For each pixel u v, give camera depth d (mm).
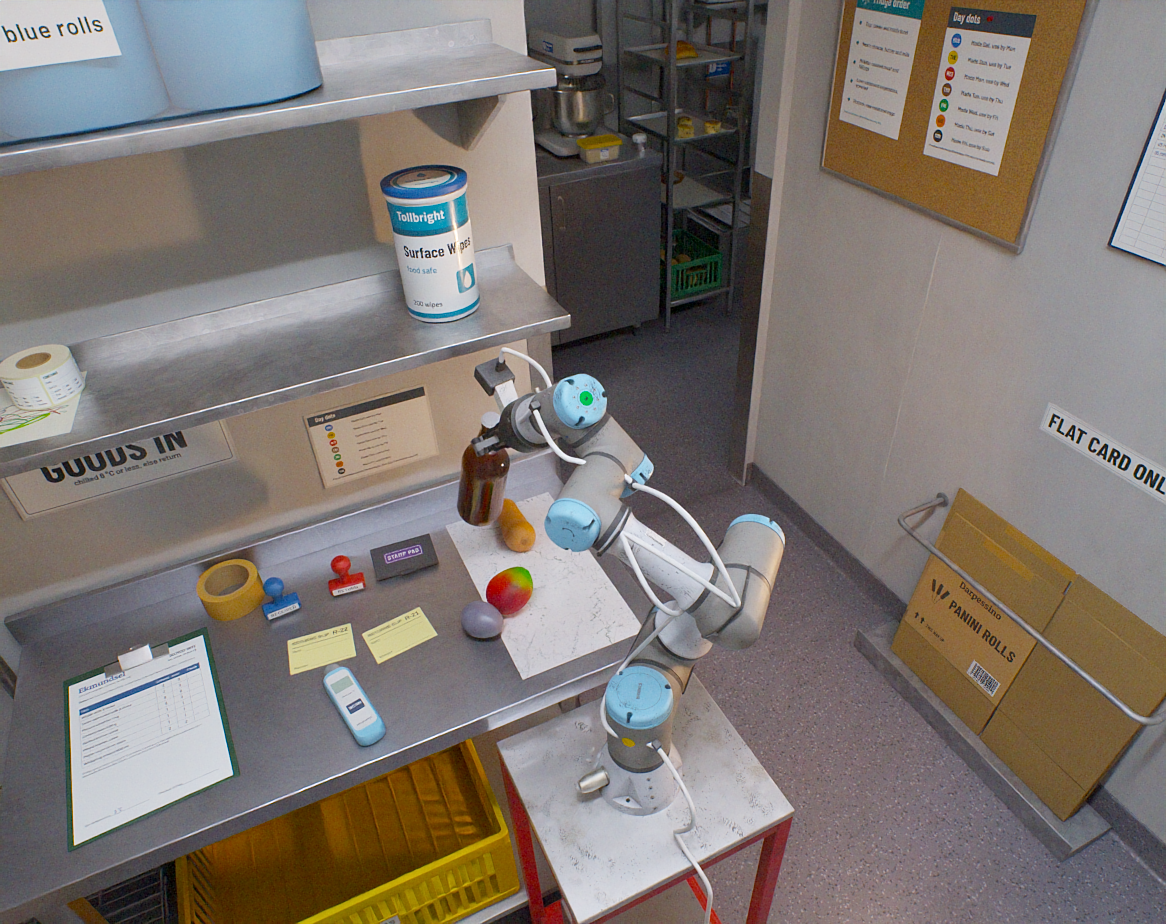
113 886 1779
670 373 3637
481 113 1078
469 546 1459
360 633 1306
